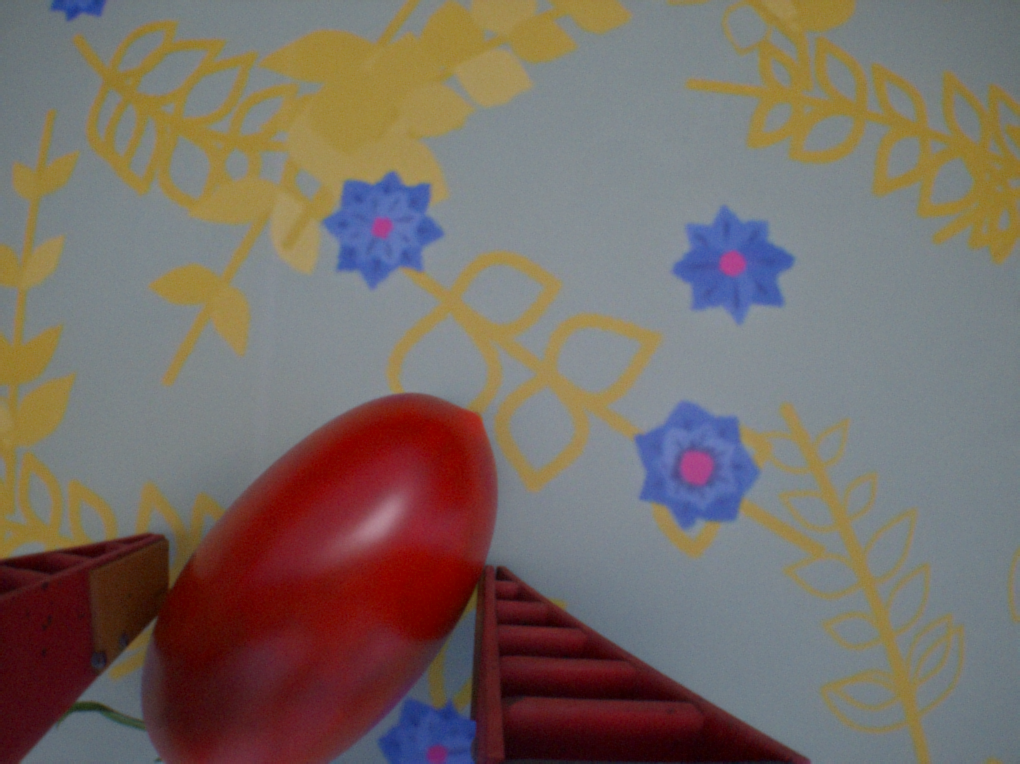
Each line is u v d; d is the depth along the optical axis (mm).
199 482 144
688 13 151
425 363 145
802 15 151
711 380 143
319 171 150
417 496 97
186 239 150
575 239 147
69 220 151
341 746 105
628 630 139
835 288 144
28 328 149
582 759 67
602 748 67
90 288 149
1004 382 141
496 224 148
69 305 149
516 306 146
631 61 151
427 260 147
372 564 94
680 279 146
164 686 100
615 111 149
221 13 155
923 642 137
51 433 147
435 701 139
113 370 147
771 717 136
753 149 148
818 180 147
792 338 144
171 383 147
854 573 139
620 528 141
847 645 137
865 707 136
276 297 148
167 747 102
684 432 143
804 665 137
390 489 97
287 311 147
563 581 140
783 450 142
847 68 149
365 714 102
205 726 97
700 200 147
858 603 138
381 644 97
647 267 146
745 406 143
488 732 59
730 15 151
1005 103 147
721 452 142
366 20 154
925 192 146
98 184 152
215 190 151
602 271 146
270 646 94
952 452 140
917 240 145
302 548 95
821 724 136
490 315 146
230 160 151
